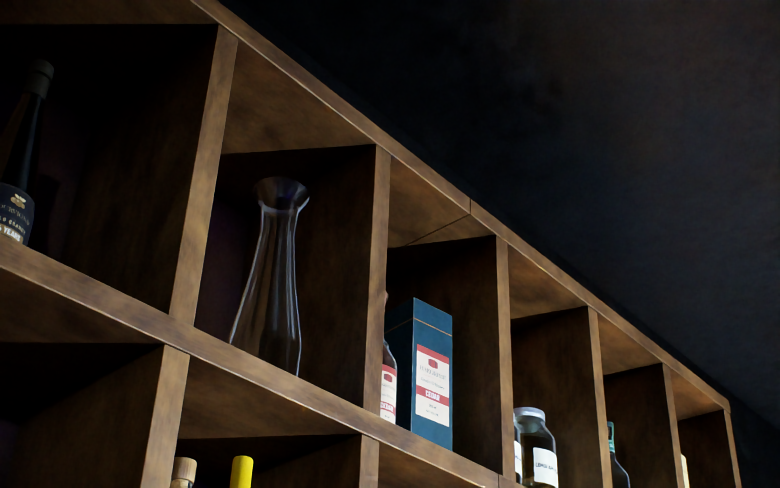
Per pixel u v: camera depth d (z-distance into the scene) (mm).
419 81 2250
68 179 1486
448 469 1454
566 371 2006
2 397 1247
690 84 2239
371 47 2159
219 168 1657
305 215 1653
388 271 1936
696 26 2084
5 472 1255
